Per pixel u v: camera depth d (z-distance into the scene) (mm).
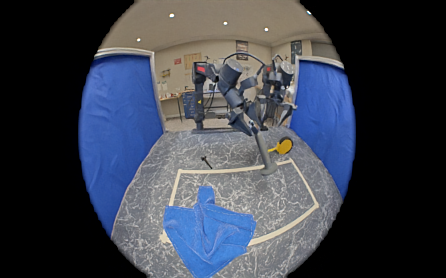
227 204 324
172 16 921
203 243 195
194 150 601
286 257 99
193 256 163
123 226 151
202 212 290
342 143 178
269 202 303
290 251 110
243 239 208
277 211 263
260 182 388
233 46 2381
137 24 614
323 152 371
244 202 323
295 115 703
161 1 429
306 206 223
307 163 412
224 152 577
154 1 351
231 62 247
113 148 263
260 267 109
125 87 329
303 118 592
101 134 187
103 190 142
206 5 829
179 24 1280
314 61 328
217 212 284
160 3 461
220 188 385
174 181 410
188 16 1074
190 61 2531
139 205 272
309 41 755
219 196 354
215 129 798
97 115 155
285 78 251
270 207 285
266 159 279
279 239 172
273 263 104
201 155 562
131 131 411
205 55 2491
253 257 149
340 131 198
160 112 706
